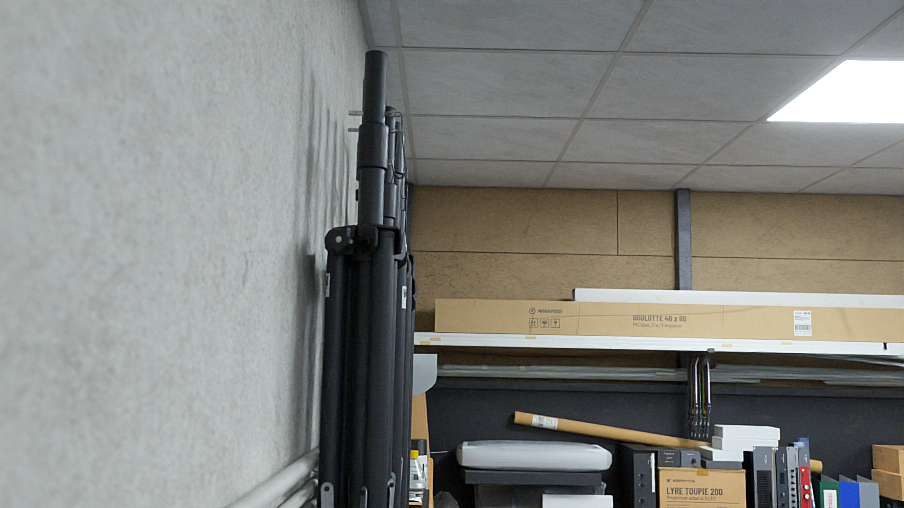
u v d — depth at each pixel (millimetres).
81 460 502
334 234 1219
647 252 3913
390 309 1218
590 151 3282
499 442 3511
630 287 3891
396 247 1243
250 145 915
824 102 2643
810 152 3239
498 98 2660
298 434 1267
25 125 427
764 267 3909
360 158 1285
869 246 3926
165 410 651
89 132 502
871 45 2184
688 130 2973
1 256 406
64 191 471
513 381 3738
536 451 3433
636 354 3774
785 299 3704
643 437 3671
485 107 2754
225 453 837
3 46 405
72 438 489
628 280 3895
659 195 3950
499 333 3588
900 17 2013
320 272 1458
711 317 3604
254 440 967
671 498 3407
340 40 1667
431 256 3902
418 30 2137
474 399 3739
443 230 3919
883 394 3745
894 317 3611
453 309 3599
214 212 777
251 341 940
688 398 3665
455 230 3919
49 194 454
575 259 3906
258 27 943
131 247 573
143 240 596
